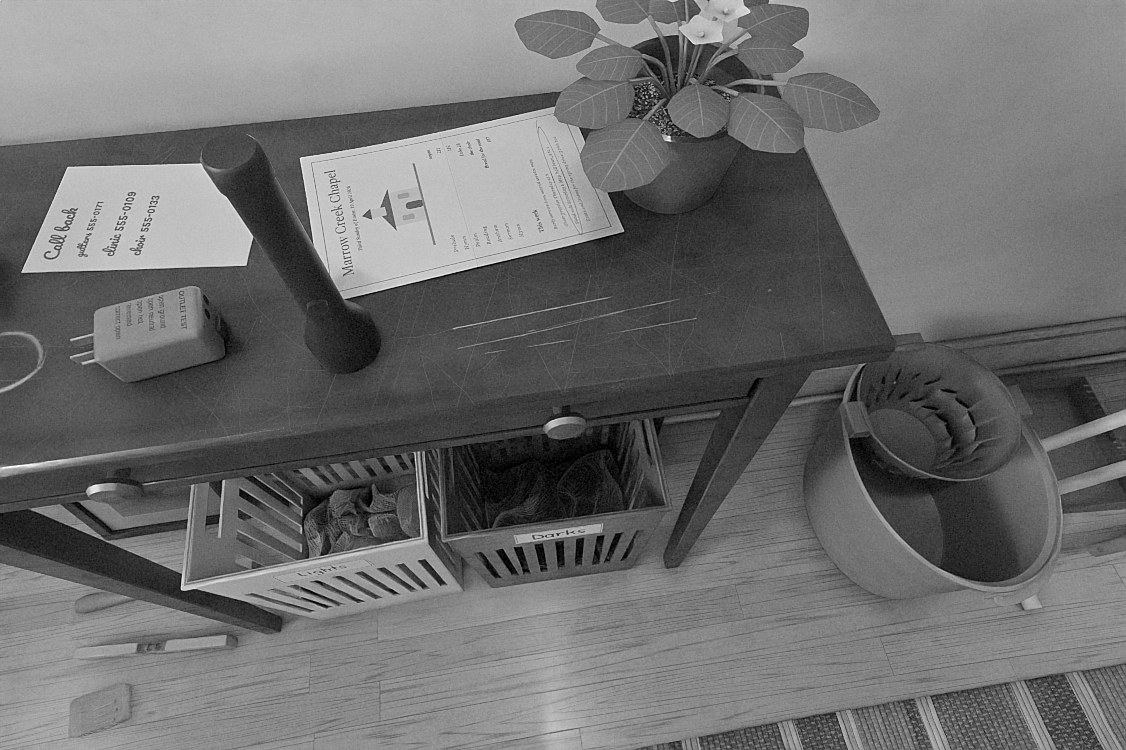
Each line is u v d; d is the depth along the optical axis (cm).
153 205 47.6
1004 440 92.3
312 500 112.6
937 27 58.6
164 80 52.0
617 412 50.7
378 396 40.1
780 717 100.4
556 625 106.9
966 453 97.7
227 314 43.1
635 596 109.0
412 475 111.4
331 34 50.6
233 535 83.7
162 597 76.4
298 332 42.4
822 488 106.5
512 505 112.4
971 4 57.2
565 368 41.0
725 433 61.2
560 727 99.9
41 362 41.5
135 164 49.7
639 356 41.3
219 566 79.1
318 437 40.1
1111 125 73.6
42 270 44.8
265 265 45.1
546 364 41.1
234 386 40.6
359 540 103.3
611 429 107.6
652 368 40.9
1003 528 97.9
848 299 43.3
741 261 44.9
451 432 49.3
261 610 100.4
